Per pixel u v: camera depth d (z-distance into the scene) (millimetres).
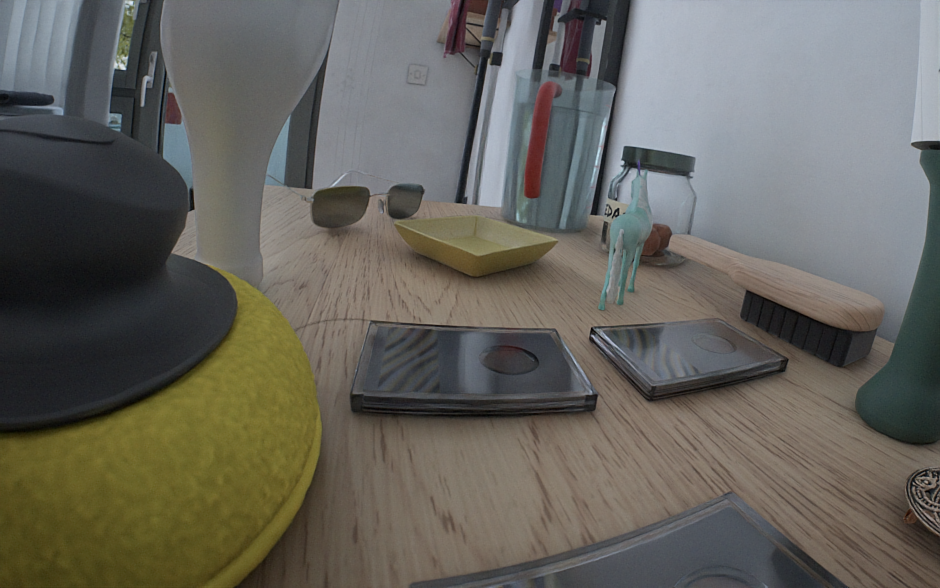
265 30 126
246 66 126
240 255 151
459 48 1077
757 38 388
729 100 421
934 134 123
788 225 342
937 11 120
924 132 128
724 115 427
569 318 216
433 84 1837
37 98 761
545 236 310
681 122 494
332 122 1672
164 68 1313
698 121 465
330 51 1613
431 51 1806
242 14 117
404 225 279
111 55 1088
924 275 132
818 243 312
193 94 121
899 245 248
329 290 188
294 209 327
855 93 289
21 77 816
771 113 369
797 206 335
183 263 88
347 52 1647
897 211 252
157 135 1347
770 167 366
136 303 53
